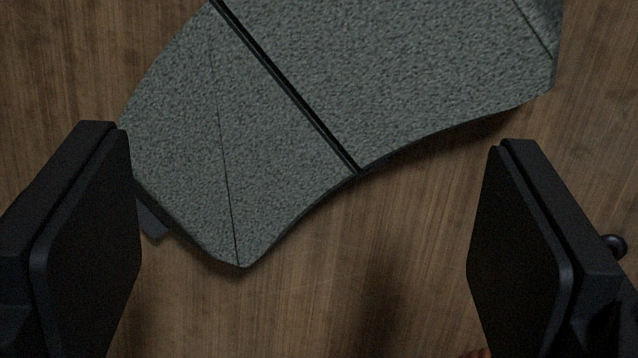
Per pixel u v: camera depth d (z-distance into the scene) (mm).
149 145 167
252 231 175
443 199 176
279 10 141
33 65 182
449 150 168
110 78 179
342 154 159
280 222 171
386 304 200
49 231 78
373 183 178
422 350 207
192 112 159
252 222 173
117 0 166
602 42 145
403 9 135
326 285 202
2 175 207
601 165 161
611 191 164
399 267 192
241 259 181
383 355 212
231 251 181
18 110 192
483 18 132
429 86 142
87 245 89
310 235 193
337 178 160
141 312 227
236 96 154
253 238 176
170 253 209
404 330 205
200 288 215
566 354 80
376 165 167
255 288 209
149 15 166
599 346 76
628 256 173
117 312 105
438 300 195
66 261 81
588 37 145
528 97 139
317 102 150
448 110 144
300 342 218
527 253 90
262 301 212
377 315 204
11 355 72
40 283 76
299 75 148
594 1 141
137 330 233
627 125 154
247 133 159
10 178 207
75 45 176
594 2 141
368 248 191
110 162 98
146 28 169
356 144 154
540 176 96
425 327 202
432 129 147
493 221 107
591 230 84
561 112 156
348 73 145
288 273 203
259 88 152
